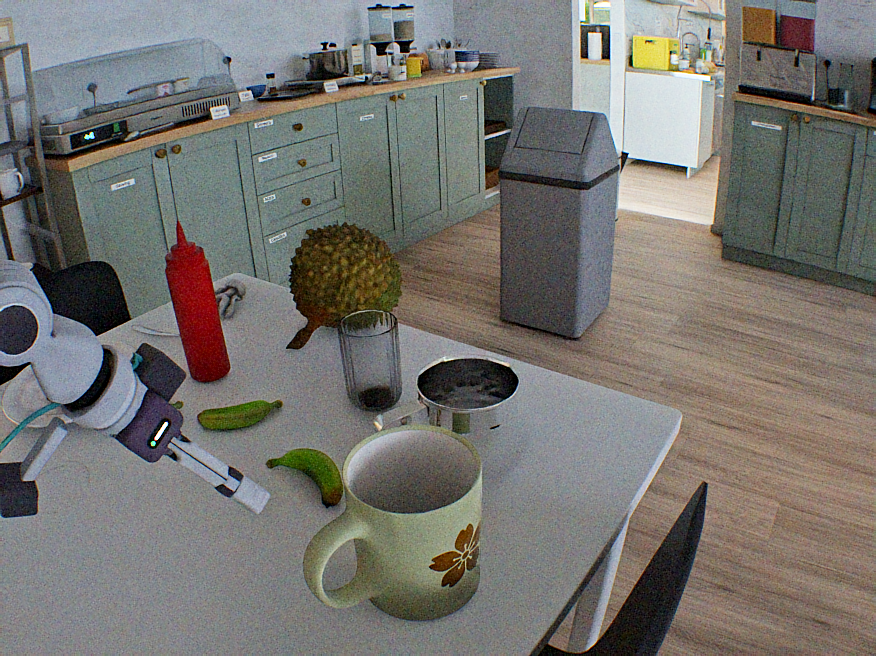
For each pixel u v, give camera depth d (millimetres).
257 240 2380
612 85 4614
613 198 2297
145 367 305
